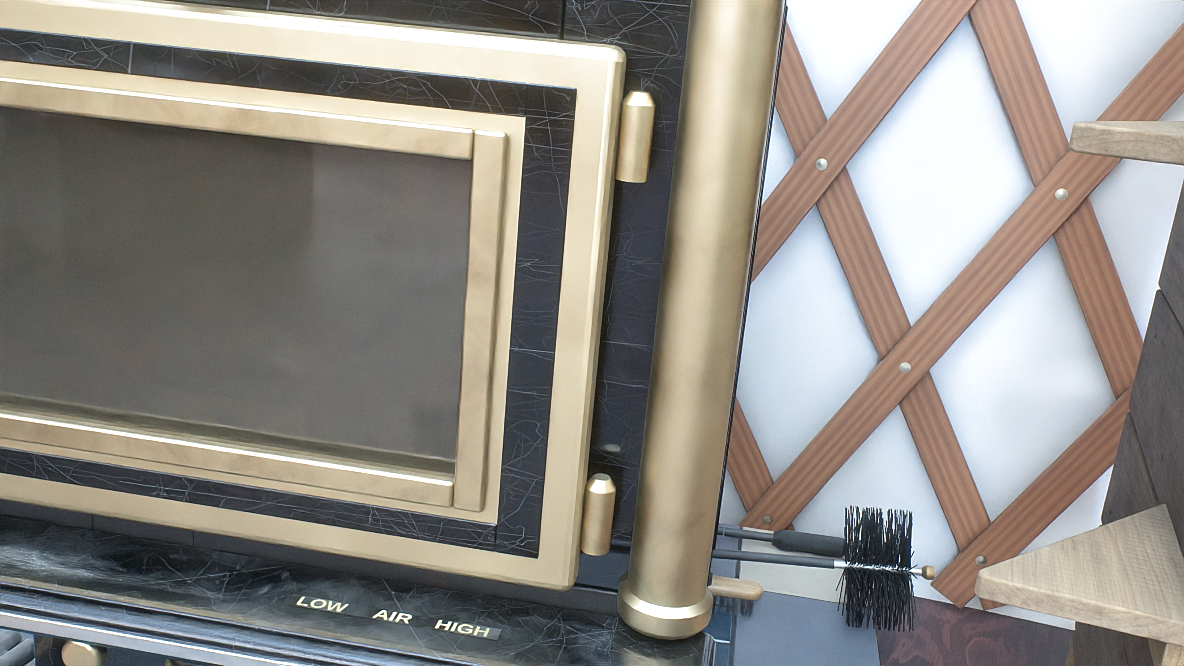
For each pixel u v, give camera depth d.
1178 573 0.893
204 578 0.703
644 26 0.606
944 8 1.422
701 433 0.638
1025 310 1.531
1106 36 1.417
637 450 0.675
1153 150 0.750
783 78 1.497
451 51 0.593
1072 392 1.541
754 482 1.662
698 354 0.623
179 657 0.657
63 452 0.703
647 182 0.629
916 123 1.501
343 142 0.609
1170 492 1.018
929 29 1.432
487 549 0.670
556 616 0.695
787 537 1.493
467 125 0.603
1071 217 1.459
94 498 0.709
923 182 1.519
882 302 1.549
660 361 0.636
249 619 0.658
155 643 0.653
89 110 0.629
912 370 1.554
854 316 1.590
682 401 0.633
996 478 1.601
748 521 1.670
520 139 0.600
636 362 0.660
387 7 0.626
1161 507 1.012
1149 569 0.895
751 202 0.607
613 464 0.680
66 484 0.709
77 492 0.709
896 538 1.356
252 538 0.698
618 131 0.601
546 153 0.598
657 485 0.652
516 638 0.669
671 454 0.643
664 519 0.655
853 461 1.647
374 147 0.608
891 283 1.539
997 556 1.593
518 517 0.661
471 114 0.601
